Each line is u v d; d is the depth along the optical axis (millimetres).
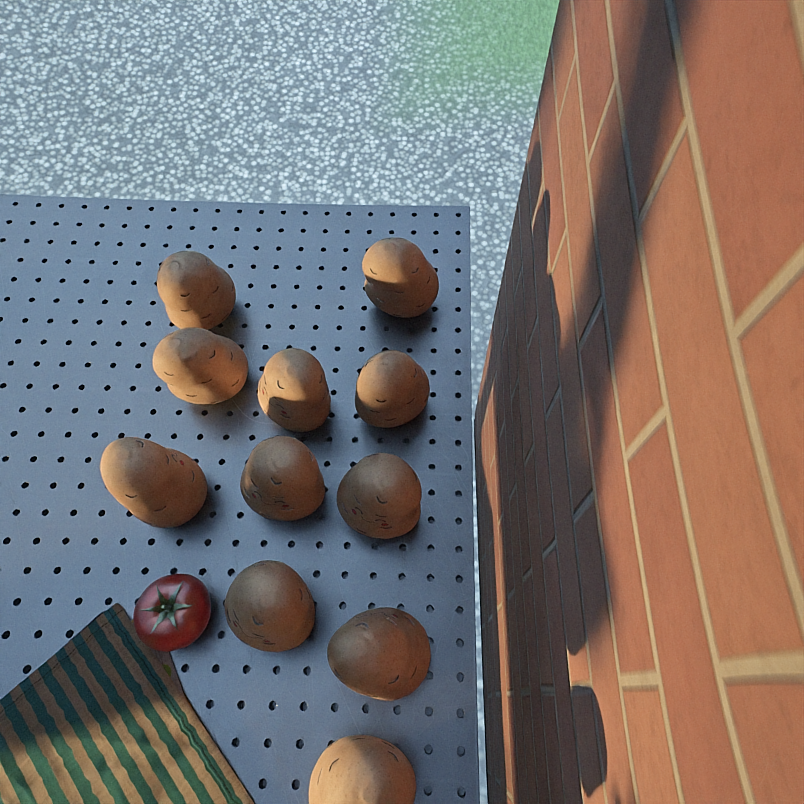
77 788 525
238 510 614
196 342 583
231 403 662
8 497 628
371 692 472
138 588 588
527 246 786
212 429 650
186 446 643
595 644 474
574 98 558
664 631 342
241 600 490
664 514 340
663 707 347
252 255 739
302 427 608
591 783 494
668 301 336
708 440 289
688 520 310
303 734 536
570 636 552
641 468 374
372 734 534
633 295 391
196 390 609
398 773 443
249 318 704
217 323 678
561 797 599
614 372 426
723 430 275
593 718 483
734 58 277
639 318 379
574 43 565
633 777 399
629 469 395
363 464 536
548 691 648
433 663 554
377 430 644
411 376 570
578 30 552
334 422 649
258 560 594
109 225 762
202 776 523
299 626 496
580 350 516
